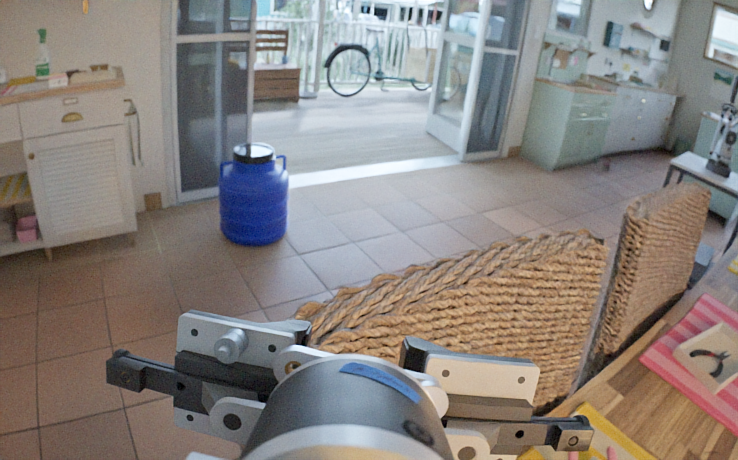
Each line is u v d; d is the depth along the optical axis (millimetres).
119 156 1881
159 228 2348
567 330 595
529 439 142
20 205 2008
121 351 142
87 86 1644
